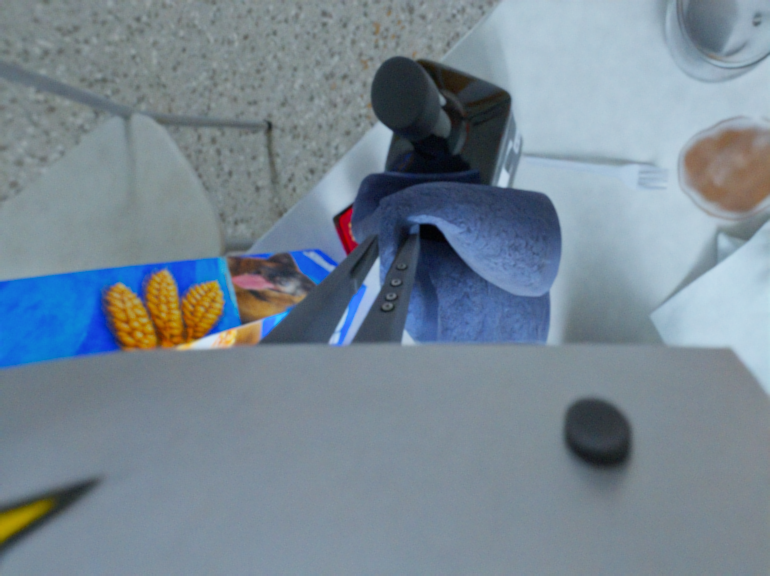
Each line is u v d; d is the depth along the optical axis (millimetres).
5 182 1500
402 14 1327
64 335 228
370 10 1344
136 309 262
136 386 50
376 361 52
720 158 453
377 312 106
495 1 1282
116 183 922
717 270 435
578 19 483
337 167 521
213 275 337
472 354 52
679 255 455
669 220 458
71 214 932
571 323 469
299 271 434
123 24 1476
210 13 1432
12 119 1507
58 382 53
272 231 531
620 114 471
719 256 442
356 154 518
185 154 1424
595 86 476
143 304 269
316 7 1374
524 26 492
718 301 436
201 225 889
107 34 1482
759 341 433
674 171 459
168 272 309
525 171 485
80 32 1494
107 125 931
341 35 1356
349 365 51
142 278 289
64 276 262
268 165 1375
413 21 1320
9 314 230
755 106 450
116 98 1469
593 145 474
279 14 1393
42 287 250
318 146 1351
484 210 169
